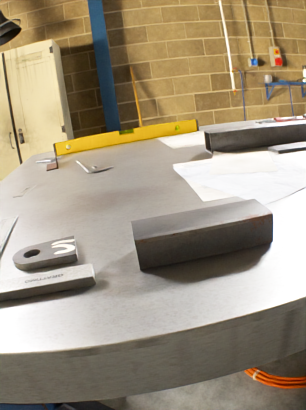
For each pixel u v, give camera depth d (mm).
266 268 323
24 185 855
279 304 264
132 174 780
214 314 270
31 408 325
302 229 388
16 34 2623
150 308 292
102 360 307
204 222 360
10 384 308
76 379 313
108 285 339
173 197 579
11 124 2595
